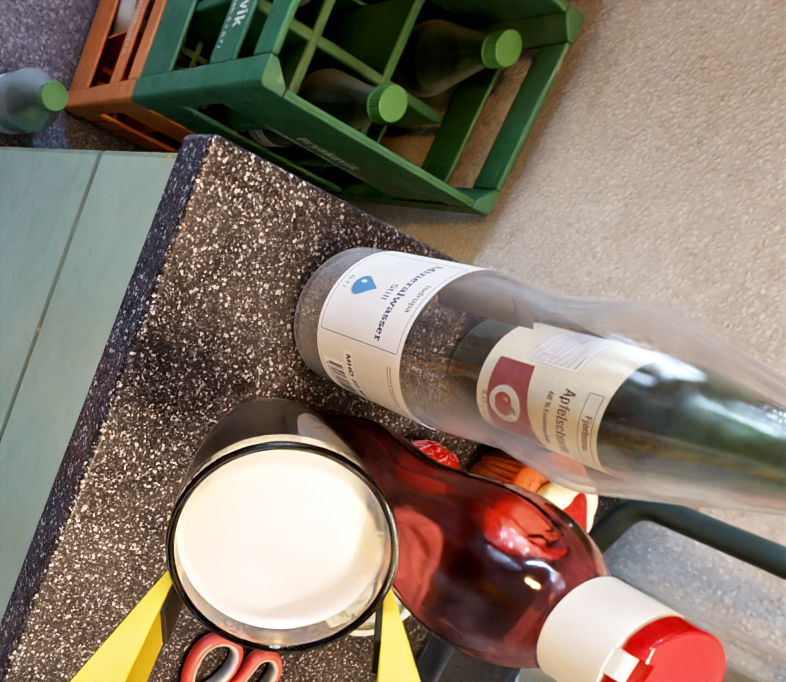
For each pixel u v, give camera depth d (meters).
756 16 0.629
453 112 0.861
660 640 0.267
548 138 0.779
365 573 0.267
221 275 0.408
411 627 0.578
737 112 0.624
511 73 0.841
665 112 0.677
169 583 0.278
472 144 0.867
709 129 0.641
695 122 0.652
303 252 0.421
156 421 0.428
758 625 0.533
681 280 0.632
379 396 0.382
